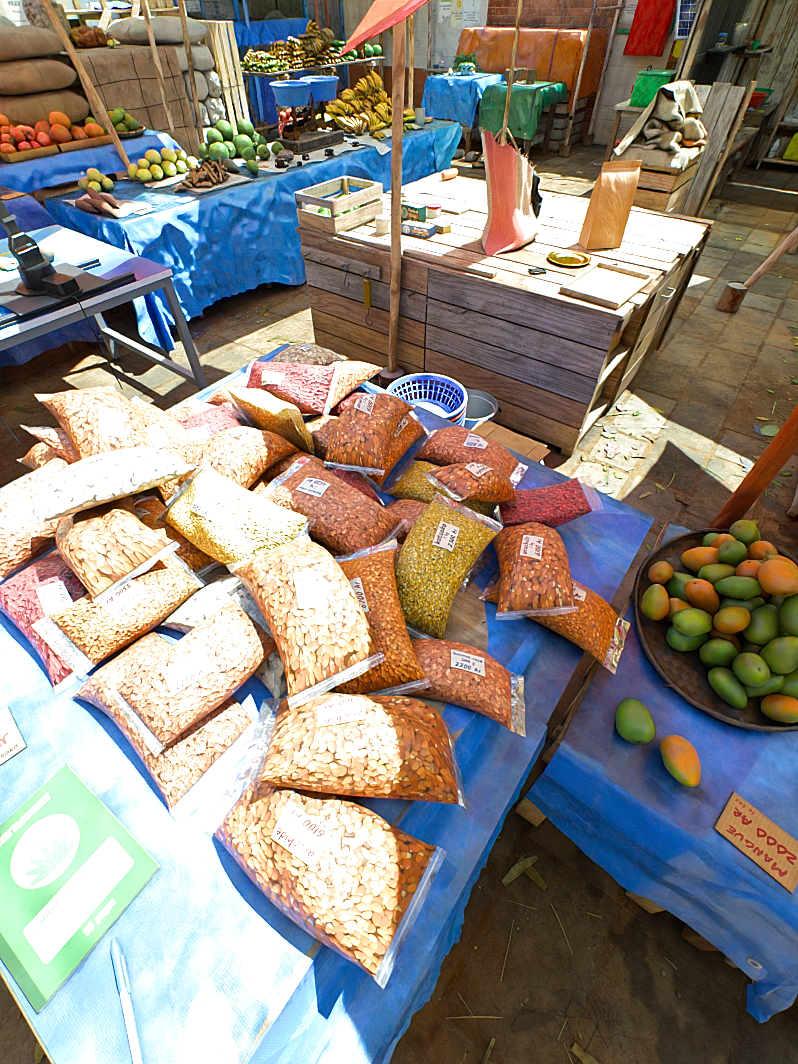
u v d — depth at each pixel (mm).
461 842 707
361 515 881
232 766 645
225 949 522
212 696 619
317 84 3735
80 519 755
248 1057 470
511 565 874
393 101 1885
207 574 873
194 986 503
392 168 2041
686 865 797
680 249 2350
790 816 802
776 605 948
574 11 6575
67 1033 481
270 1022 486
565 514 1026
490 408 2402
